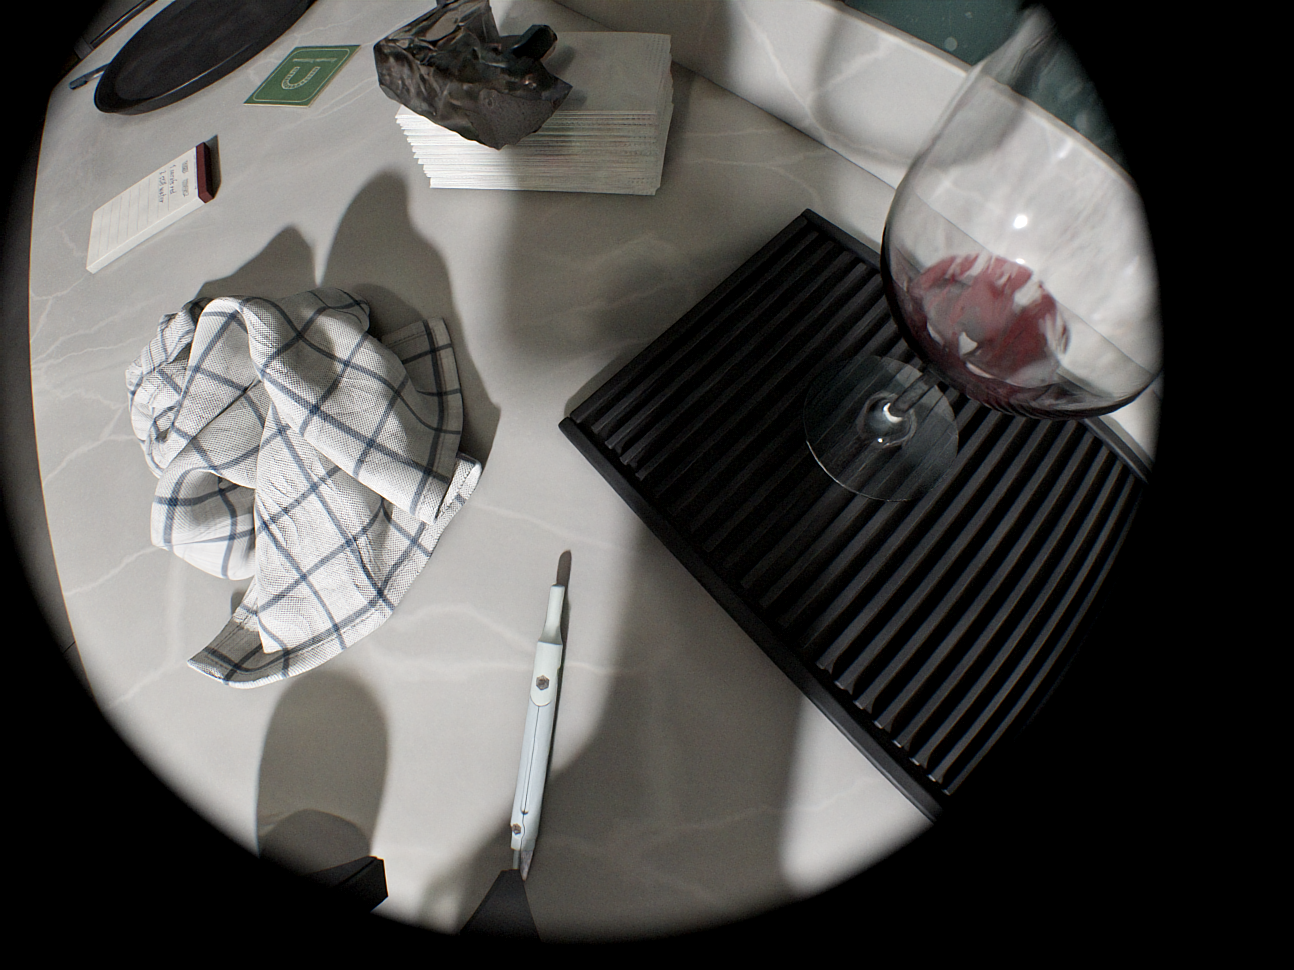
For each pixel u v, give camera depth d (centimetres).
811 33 28.1
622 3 39.5
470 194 36.3
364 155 40.5
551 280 31.7
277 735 22.2
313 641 23.6
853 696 19.3
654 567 23.3
